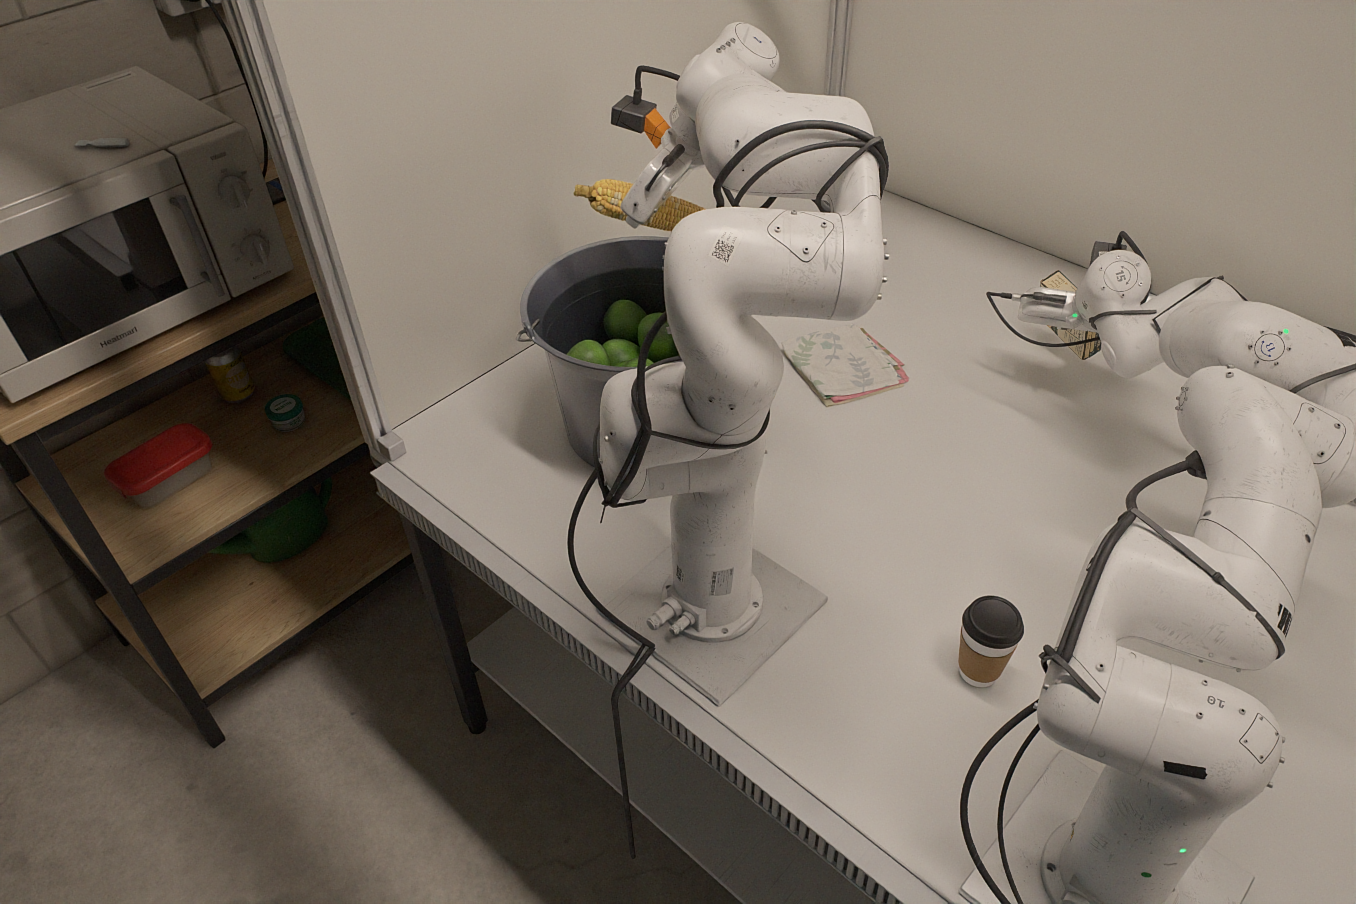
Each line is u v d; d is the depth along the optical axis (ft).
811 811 3.526
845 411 5.030
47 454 4.874
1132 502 2.850
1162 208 5.408
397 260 4.551
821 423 4.970
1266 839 3.418
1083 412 4.988
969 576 4.255
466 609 7.382
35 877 6.021
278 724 6.724
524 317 4.385
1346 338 3.207
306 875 5.986
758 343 2.760
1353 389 3.110
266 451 6.231
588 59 4.839
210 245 5.070
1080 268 5.897
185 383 6.793
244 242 5.135
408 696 6.858
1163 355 3.662
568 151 5.017
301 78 3.832
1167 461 4.729
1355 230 4.833
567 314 4.821
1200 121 5.051
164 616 6.734
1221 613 2.638
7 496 6.253
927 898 3.304
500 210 4.866
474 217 4.766
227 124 4.936
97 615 7.111
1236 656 2.663
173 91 5.198
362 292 4.490
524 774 6.422
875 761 3.648
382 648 7.148
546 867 5.987
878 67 6.154
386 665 7.043
